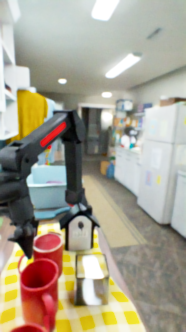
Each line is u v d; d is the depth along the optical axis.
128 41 2.299
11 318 0.389
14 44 2.519
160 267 1.881
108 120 8.466
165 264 1.924
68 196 0.723
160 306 1.473
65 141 0.657
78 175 0.692
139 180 3.204
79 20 1.873
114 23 1.904
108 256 0.584
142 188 3.107
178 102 2.592
